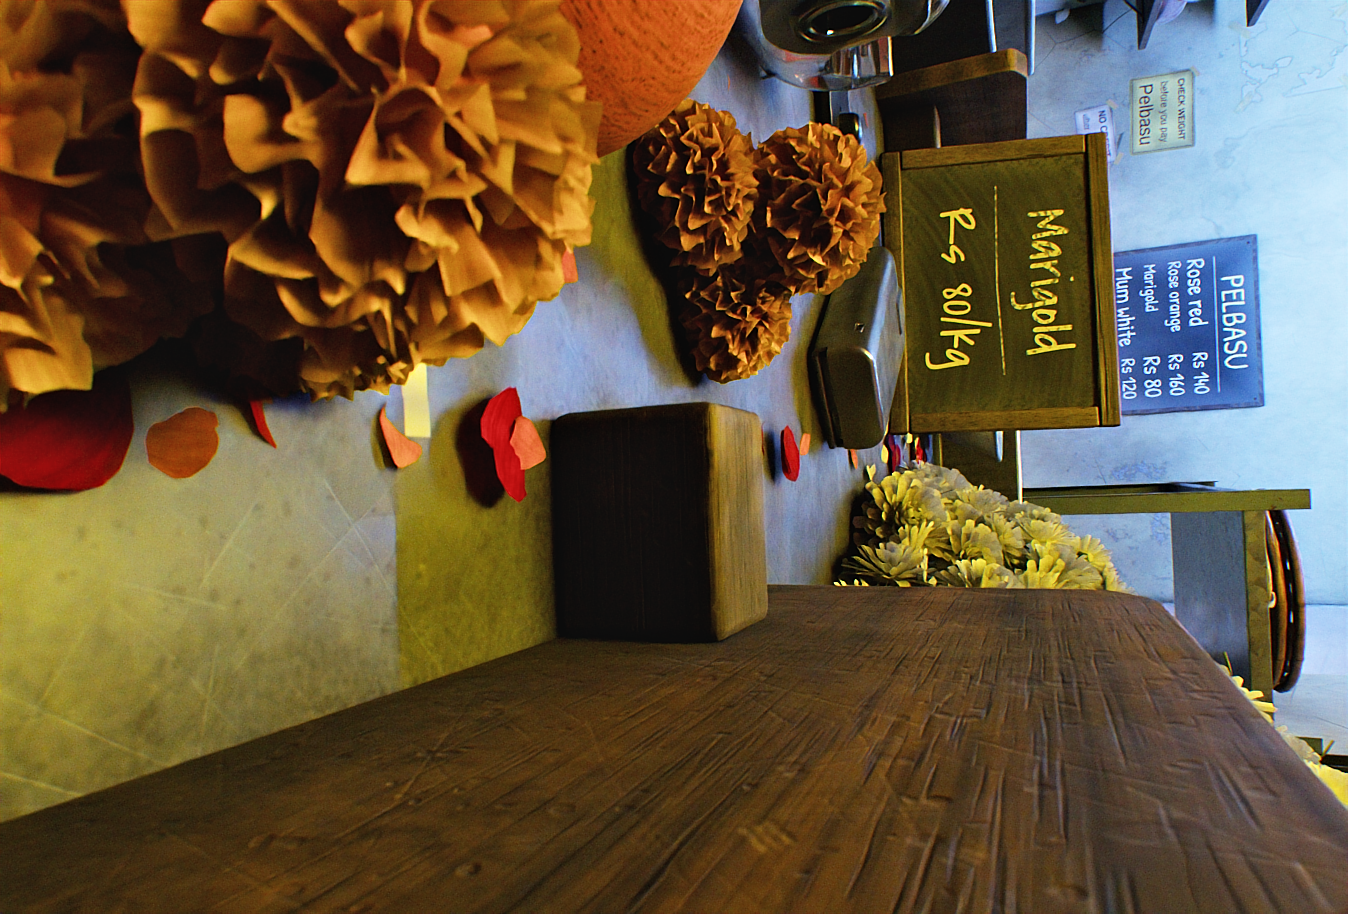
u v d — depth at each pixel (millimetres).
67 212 66
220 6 60
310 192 68
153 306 76
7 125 62
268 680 110
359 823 77
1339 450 2596
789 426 353
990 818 73
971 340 570
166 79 63
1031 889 60
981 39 632
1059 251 564
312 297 71
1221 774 82
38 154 62
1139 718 102
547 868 67
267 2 62
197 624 101
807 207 228
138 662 95
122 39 66
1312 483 2623
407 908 61
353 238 70
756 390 312
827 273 241
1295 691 1691
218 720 103
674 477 164
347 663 123
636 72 156
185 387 101
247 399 109
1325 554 2611
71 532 89
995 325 568
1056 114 2893
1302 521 2633
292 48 64
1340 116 2589
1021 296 566
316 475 119
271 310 74
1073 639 152
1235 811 73
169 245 74
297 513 116
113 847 74
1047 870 63
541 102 74
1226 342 2695
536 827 75
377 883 65
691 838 71
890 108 614
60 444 85
